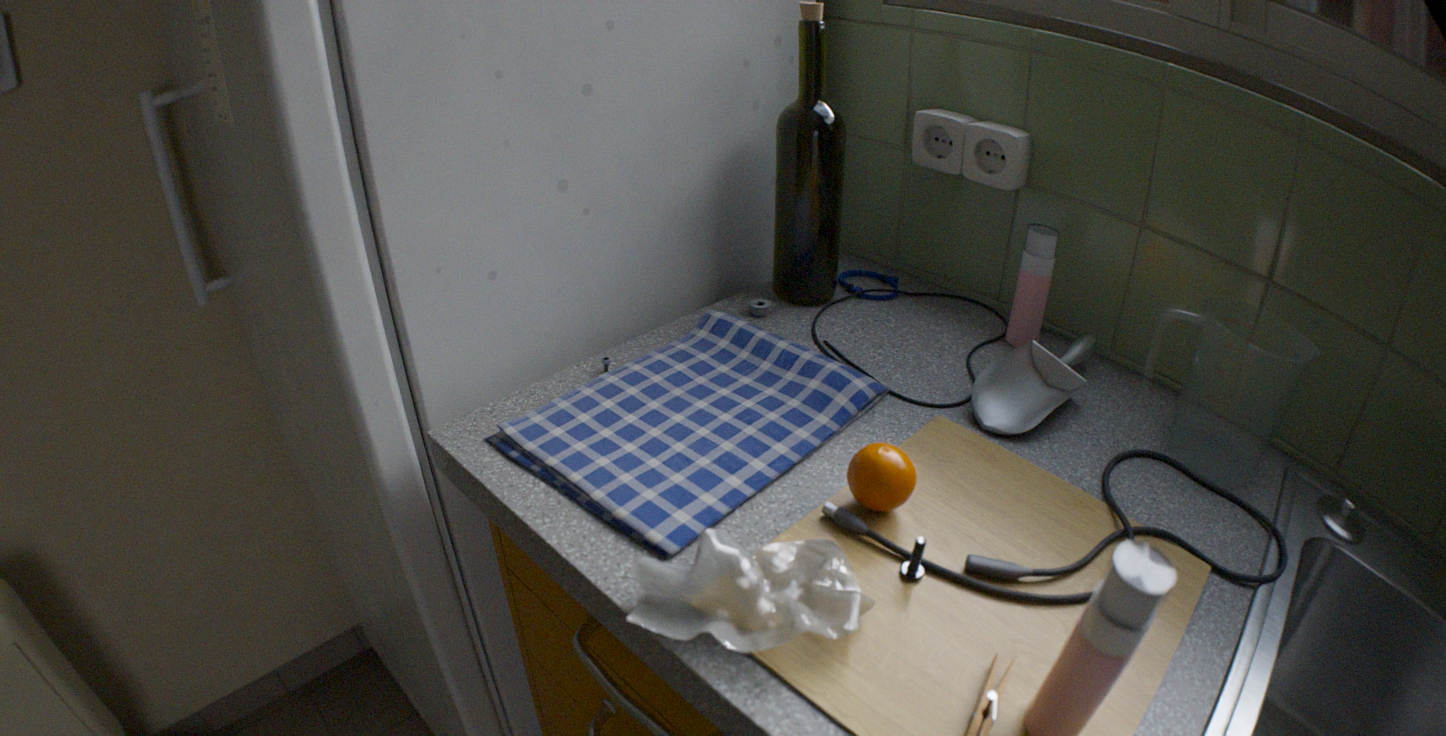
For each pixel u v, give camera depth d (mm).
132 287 953
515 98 582
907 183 808
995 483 535
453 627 839
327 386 677
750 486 555
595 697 733
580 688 759
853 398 625
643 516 532
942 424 603
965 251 786
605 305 760
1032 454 564
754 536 518
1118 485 522
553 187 652
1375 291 383
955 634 425
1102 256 642
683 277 813
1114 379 650
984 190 727
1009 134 630
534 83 585
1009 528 494
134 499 1101
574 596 533
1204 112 471
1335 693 436
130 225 908
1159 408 604
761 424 616
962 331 741
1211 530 465
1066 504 507
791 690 412
